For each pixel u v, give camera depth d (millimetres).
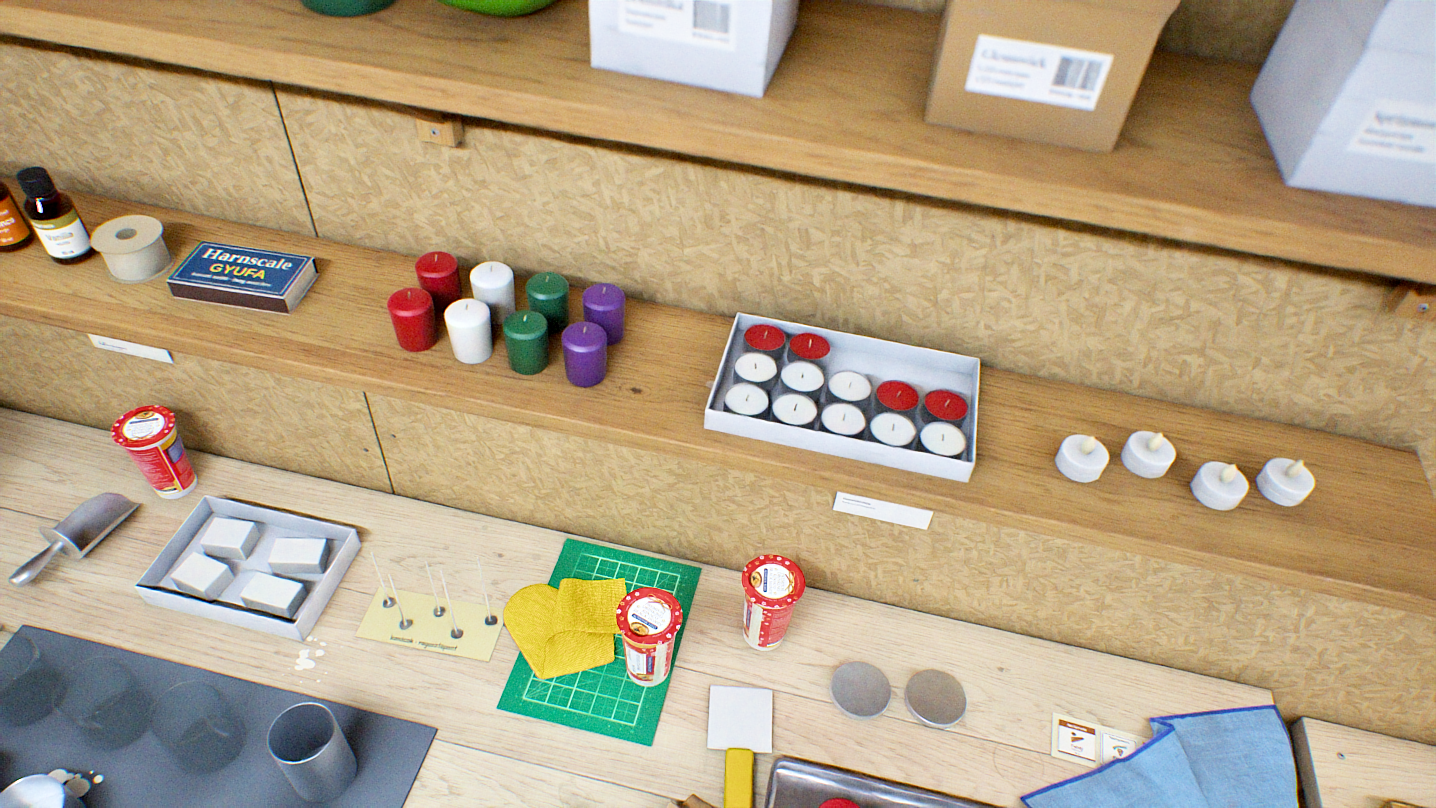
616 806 969
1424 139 491
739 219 808
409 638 1083
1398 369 769
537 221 858
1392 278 714
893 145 526
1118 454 793
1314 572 720
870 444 755
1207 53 631
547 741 1012
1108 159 530
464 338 797
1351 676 1060
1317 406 812
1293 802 1014
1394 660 1024
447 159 831
